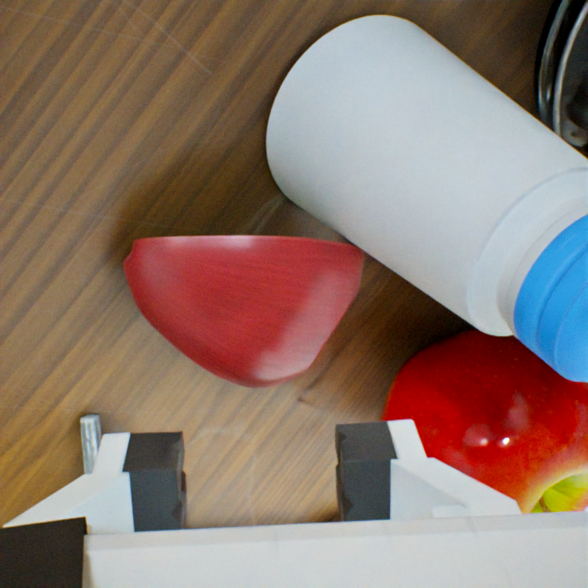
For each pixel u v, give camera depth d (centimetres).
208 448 33.9
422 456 17.1
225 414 33.4
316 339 27.4
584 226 21.2
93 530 16.2
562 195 22.1
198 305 26.3
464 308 23.2
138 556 13.0
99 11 23.2
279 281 26.2
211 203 28.1
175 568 12.8
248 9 25.2
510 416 32.2
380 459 17.1
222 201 28.2
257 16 25.5
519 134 23.1
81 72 23.8
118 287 28.0
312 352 27.7
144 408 31.2
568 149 23.1
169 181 26.9
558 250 21.2
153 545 13.3
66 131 24.4
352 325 34.3
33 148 24.2
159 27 24.2
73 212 25.8
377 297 34.2
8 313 26.5
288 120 26.6
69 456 30.6
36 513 15.6
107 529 16.5
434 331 37.1
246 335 26.7
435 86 24.6
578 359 21.4
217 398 32.7
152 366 30.3
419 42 26.3
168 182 26.9
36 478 30.3
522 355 34.1
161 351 30.2
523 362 33.7
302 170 26.6
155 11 23.9
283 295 26.3
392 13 27.8
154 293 26.6
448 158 23.1
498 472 31.9
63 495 16.1
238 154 27.6
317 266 26.5
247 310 26.3
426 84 24.7
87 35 23.3
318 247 26.5
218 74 25.8
